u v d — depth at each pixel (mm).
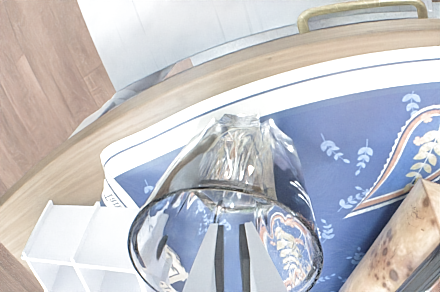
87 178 172
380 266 203
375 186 214
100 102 745
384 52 138
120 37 187
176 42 211
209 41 220
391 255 193
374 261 208
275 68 141
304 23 208
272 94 154
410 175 208
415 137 184
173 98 144
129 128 152
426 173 207
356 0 196
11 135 671
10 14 276
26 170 832
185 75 150
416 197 173
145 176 183
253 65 138
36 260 155
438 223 162
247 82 146
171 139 165
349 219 238
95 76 661
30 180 155
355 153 192
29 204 172
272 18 212
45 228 168
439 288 168
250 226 107
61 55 539
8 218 174
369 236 255
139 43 200
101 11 154
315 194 216
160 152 171
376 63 143
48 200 176
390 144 187
